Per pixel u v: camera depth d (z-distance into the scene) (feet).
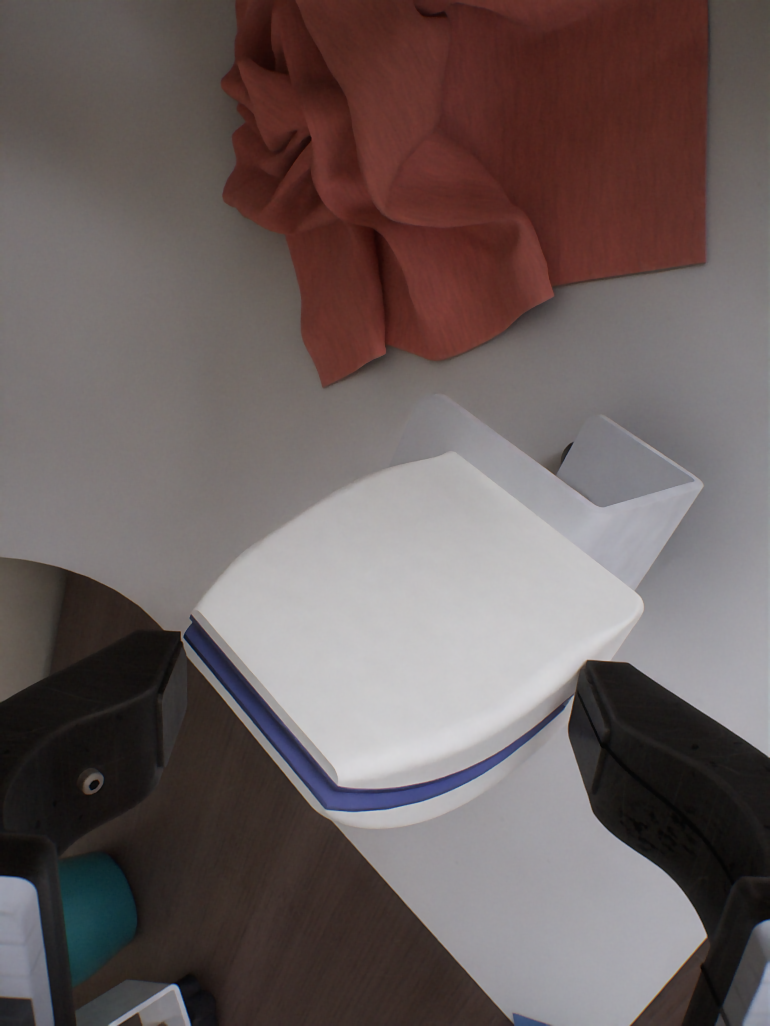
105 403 1.475
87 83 1.219
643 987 0.982
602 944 1.013
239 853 1.535
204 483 1.432
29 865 0.277
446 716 0.446
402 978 1.278
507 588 0.544
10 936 0.264
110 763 0.429
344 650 0.466
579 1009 1.051
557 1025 1.079
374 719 0.435
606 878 0.996
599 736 0.466
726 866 0.397
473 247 0.981
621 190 0.857
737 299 0.799
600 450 0.820
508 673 0.482
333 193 0.993
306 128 1.024
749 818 0.379
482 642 0.497
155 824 1.734
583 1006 1.046
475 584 0.538
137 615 1.658
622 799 0.454
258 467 1.327
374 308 1.076
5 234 1.293
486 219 0.900
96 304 1.391
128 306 1.390
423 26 0.828
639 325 0.870
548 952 1.072
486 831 1.114
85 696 0.426
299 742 0.435
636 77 0.829
